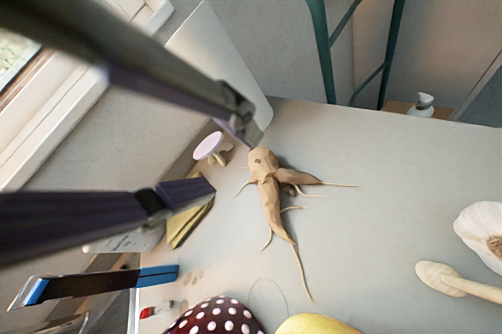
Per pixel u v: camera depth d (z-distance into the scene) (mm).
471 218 102
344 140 218
